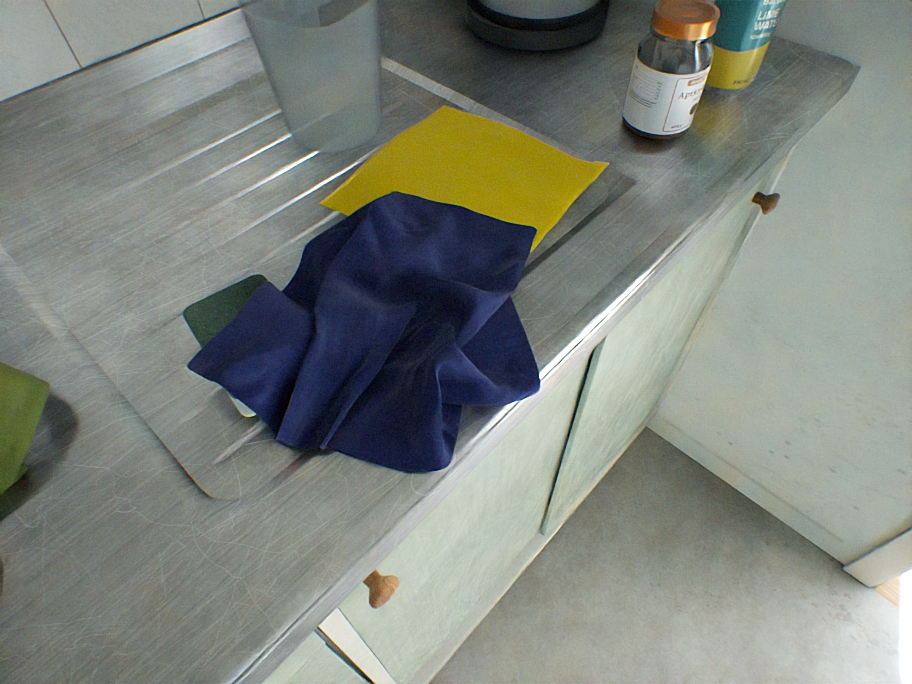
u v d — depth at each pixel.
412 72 0.675
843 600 1.152
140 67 0.657
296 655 0.420
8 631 0.321
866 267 0.799
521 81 0.657
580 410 0.741
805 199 0.802
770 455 1.154
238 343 0.402
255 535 0.350
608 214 0.519
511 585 1.181
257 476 0.380
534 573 1.194
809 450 1.073
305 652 0.431
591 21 0.693
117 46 0.633
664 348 0.935
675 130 0.569
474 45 0.709
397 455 0.378
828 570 1.187
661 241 0.494
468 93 0.644
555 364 0.423
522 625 1.136
